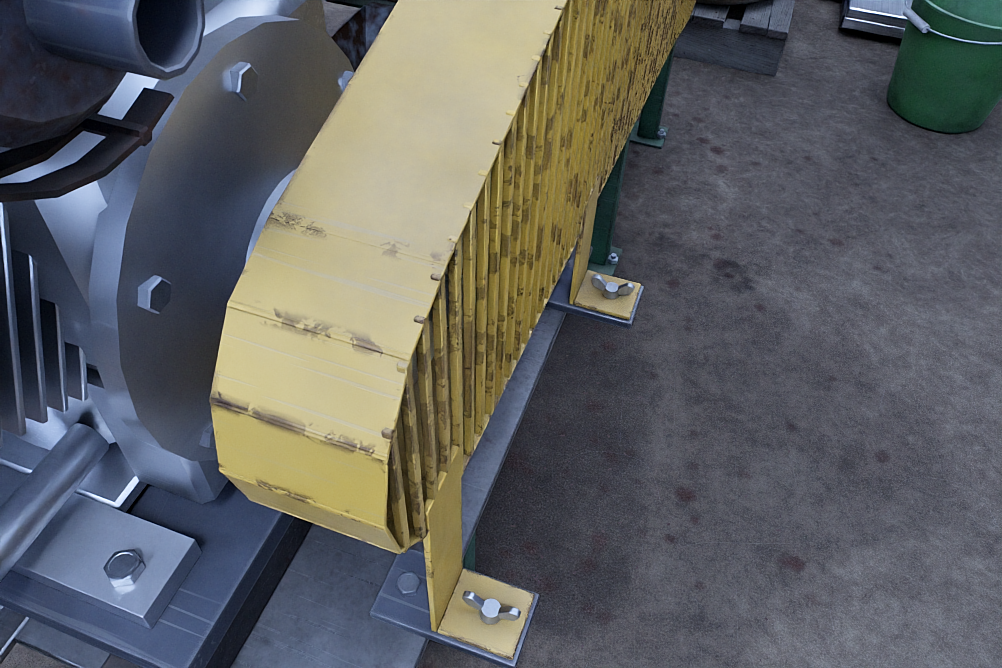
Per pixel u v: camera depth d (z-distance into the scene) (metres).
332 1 0.919
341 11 2.095
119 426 0.307
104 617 0.318
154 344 0.248
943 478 1.163
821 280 1.442
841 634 1.003
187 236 0.245
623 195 1.595
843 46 2.035
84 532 0.329
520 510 1.112
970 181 1.657
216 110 0.246
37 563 0.319
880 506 1.129
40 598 0.322
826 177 1.653
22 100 0.135
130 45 0.126
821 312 1.387
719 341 1.335
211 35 0.251
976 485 1.156
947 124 1.750
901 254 1.496
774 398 1.256
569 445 1.187
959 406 1.254
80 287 0.243
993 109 1.851
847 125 1.787
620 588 1.038
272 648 0.355
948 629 1.009
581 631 0.999
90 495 0.341
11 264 0.233
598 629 1.001
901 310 1.395
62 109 0.144
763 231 1.530
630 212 1.559
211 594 0.325
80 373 0.275
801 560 1.070
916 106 1.758
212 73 0.243
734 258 1.476
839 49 2.024
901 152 1.722
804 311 1.388
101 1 0.125
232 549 0.339
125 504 0.343
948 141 1.756
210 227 0.252
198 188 0.244
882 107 1.843
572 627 1.002
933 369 1.305
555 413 1.227
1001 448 1.201
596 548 1.076
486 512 1.109
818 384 1.278
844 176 1.657
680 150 1.704
